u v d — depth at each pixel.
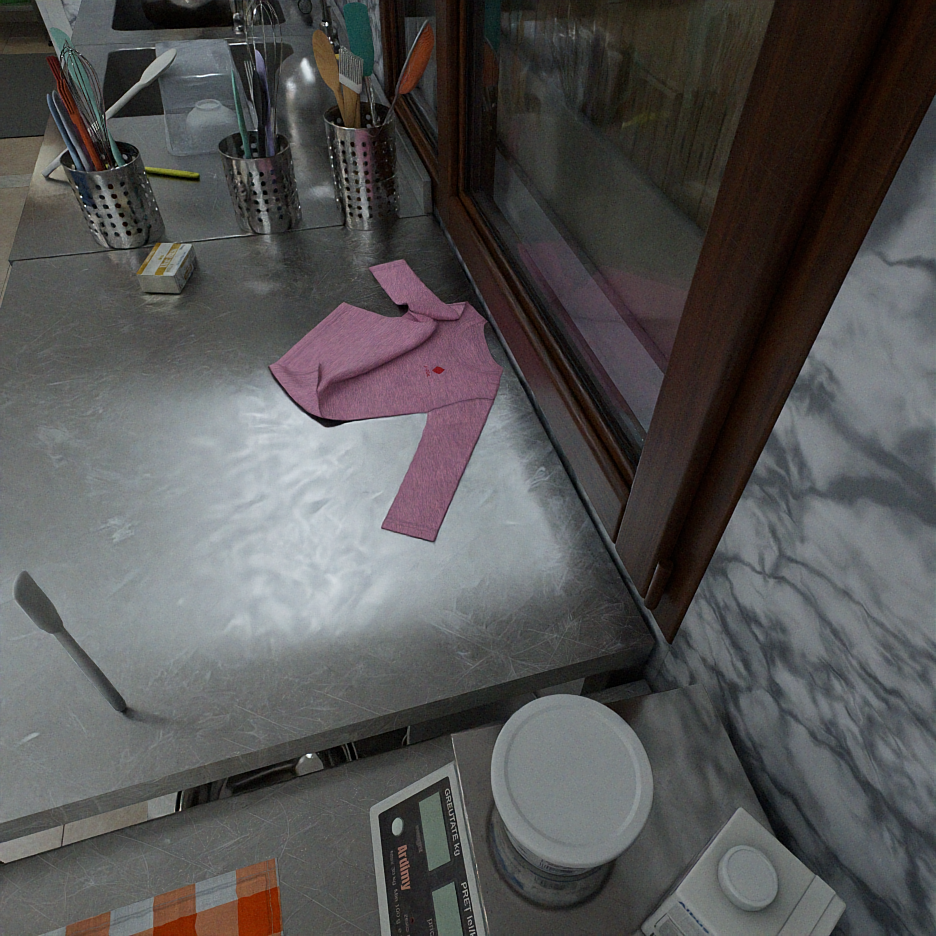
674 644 0.688
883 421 0.382
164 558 0.771
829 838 0.506
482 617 0.728
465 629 0.718
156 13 2.113
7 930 0.592
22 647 0.696
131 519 0.808
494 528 0.809
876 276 0.368
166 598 0.737
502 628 0.719
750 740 0.584
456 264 1.208
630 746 0.504
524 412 0.949
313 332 1.060
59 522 0.803
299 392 0.947
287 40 2.009
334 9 2.002
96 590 0.742
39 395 0.951
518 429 0.926
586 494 0.843
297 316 1.092
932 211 0.331
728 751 0.581
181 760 0.623
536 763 0.495
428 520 0.813
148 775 0.614
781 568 0.495
